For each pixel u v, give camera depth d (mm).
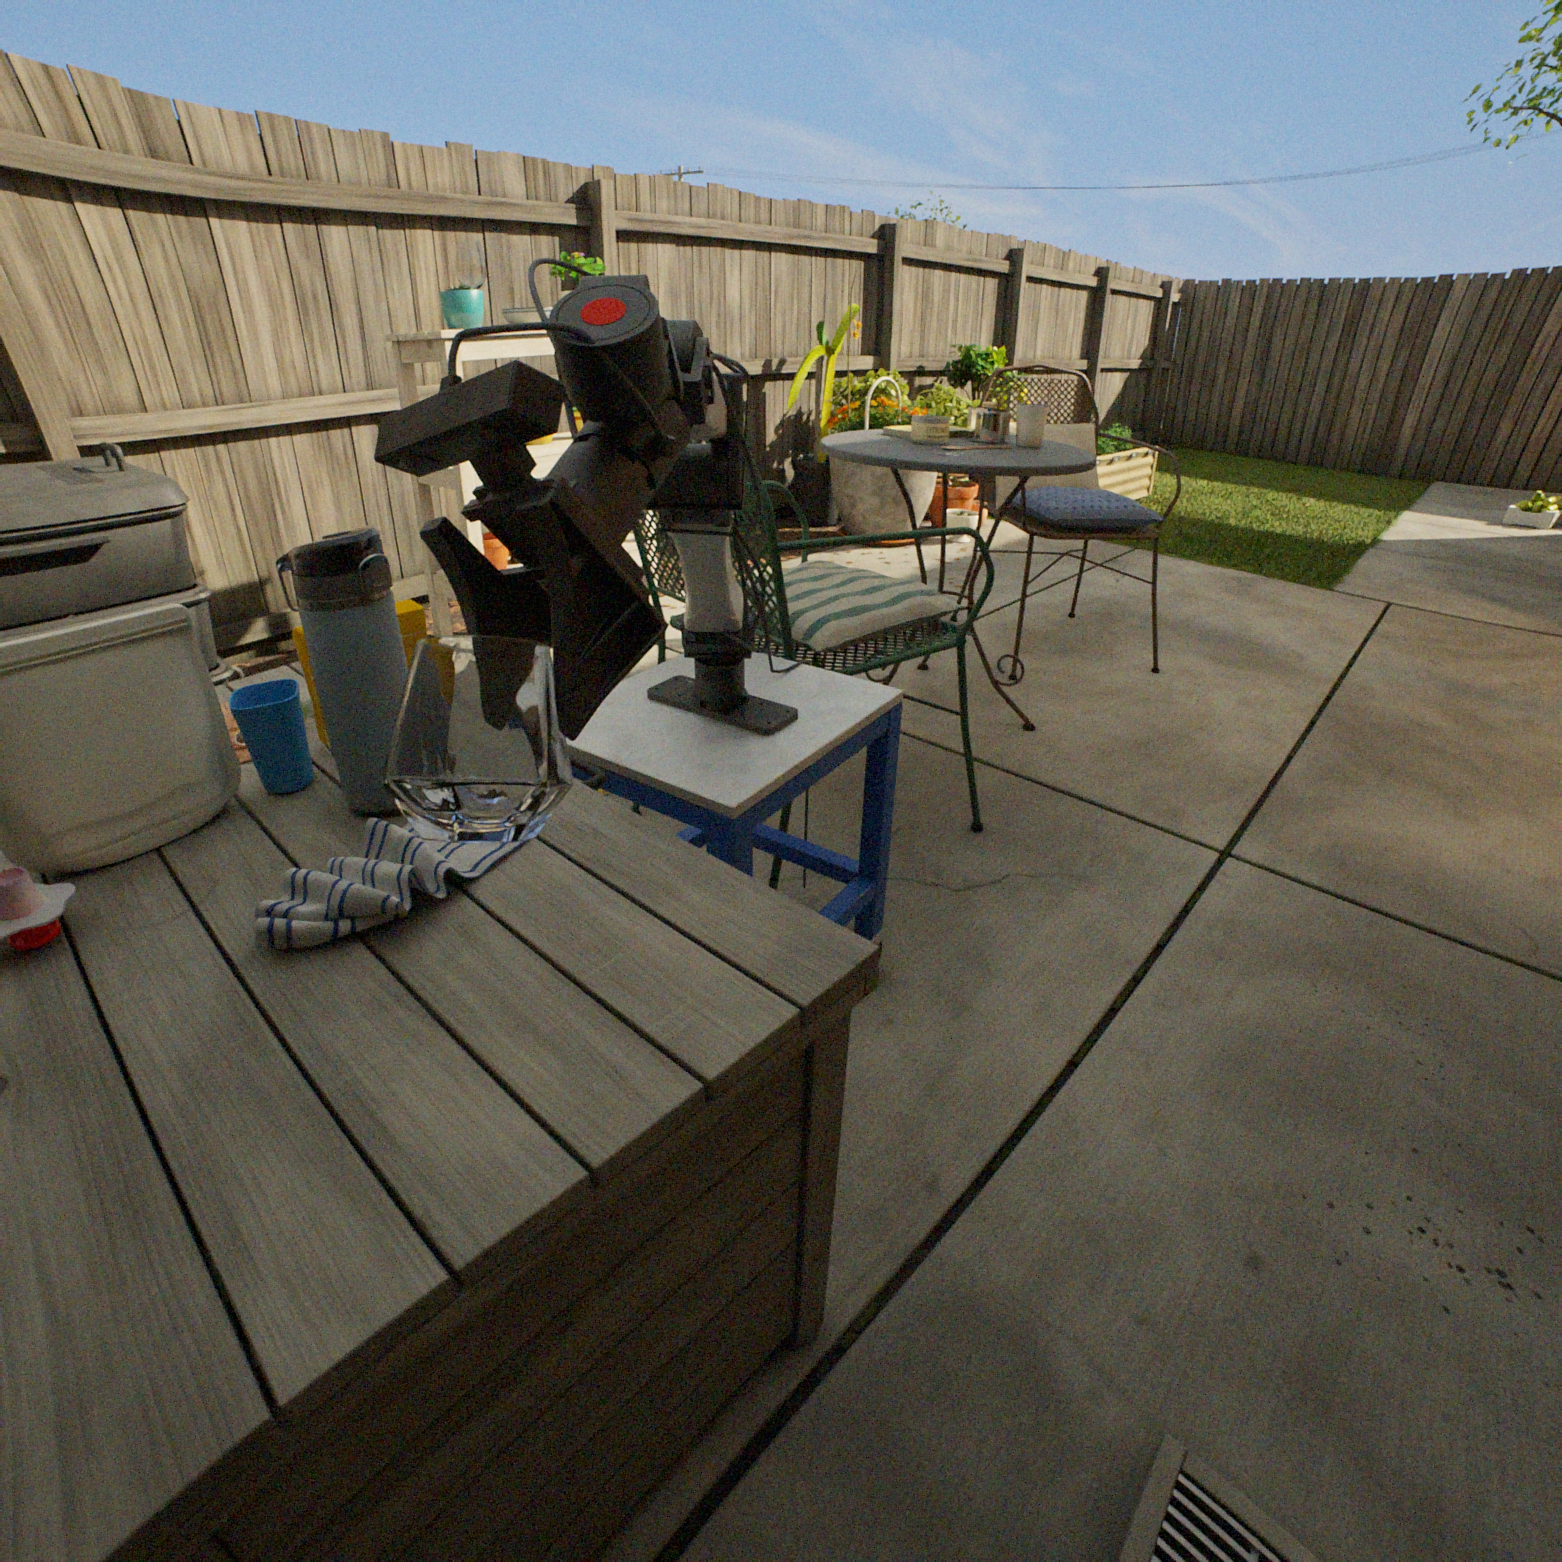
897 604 1489
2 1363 342
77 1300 363
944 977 1367
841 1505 714
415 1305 367
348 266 2480
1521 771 1986
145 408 2227
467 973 571
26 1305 361
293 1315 358
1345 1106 1102
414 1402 413
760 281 3744
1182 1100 1126
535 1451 523
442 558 452
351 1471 394
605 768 975
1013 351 5389
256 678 1050
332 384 2578
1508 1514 722
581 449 453
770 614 1288
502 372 358
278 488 2568
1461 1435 766
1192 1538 665
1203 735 2159
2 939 587
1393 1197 977
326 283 2458
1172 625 2956
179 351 2233
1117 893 1560
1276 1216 960
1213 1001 1298
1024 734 2156
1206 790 1902
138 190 2038
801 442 4330
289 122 2234
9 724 600
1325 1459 744
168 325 2194
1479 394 6281
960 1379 811
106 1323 354
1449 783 1930
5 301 1886
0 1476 311
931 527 4225
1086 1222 967
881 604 1483
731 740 1006
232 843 708
